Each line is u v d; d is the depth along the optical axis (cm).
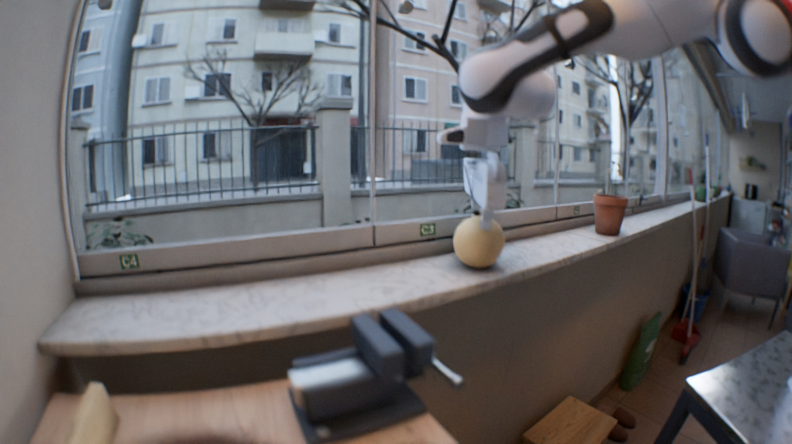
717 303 193.1
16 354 15.8
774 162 339.7
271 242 55.0
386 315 36.6
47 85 25.6
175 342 32.2
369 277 56.5
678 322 166.6
